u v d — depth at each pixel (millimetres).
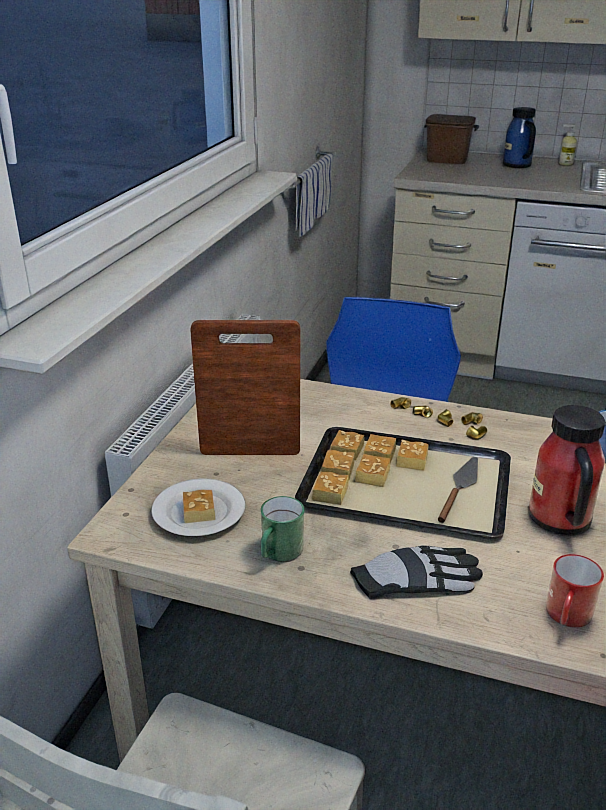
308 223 3010
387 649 1449
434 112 3717
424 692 2163
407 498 1669
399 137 3831
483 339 3566
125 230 1887
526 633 1346
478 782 1930
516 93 3567
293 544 1486
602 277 3268
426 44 3597
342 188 3683
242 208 2293
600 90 3456
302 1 2797
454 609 1395
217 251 2442
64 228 1681
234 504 1631
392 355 2544
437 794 1903
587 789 1914
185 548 1536
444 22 3240
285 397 1739
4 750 962
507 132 3454
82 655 2038
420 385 2546
